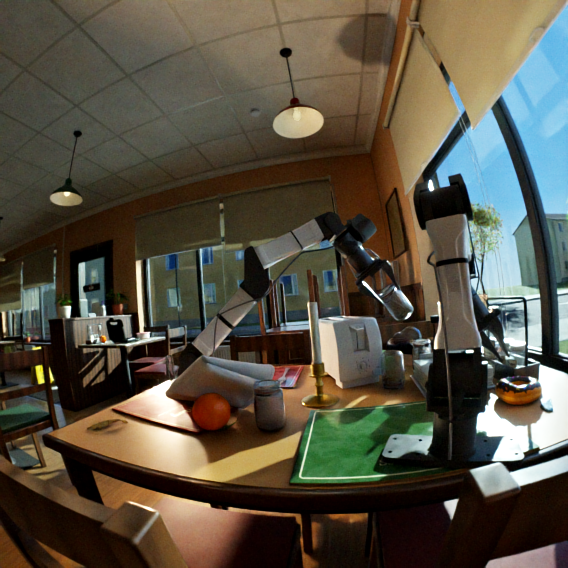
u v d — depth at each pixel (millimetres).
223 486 302
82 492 399
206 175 3331
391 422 429
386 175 2461
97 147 2250
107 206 3677
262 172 3213
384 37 1309
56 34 863
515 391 359
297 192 3084
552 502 86
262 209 3156
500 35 433
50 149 1996
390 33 1243
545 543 81
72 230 3869
